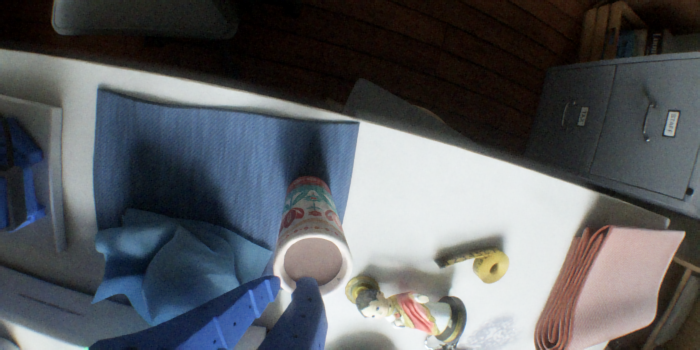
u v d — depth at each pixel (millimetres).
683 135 507
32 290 167
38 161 155
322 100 924
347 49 897
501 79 1035
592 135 812
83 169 183
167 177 201
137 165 194
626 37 954
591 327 300
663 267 354
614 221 333
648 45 886
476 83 1018
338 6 852
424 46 943
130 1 362
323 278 134
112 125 180
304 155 221
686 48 820
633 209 340
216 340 76
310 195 172
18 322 133
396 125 502
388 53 926
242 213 222
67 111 168
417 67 958
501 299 314
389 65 938
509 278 306
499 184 268
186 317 75
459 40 962
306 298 89
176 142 196
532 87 1074
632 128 665
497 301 313
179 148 198
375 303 237
